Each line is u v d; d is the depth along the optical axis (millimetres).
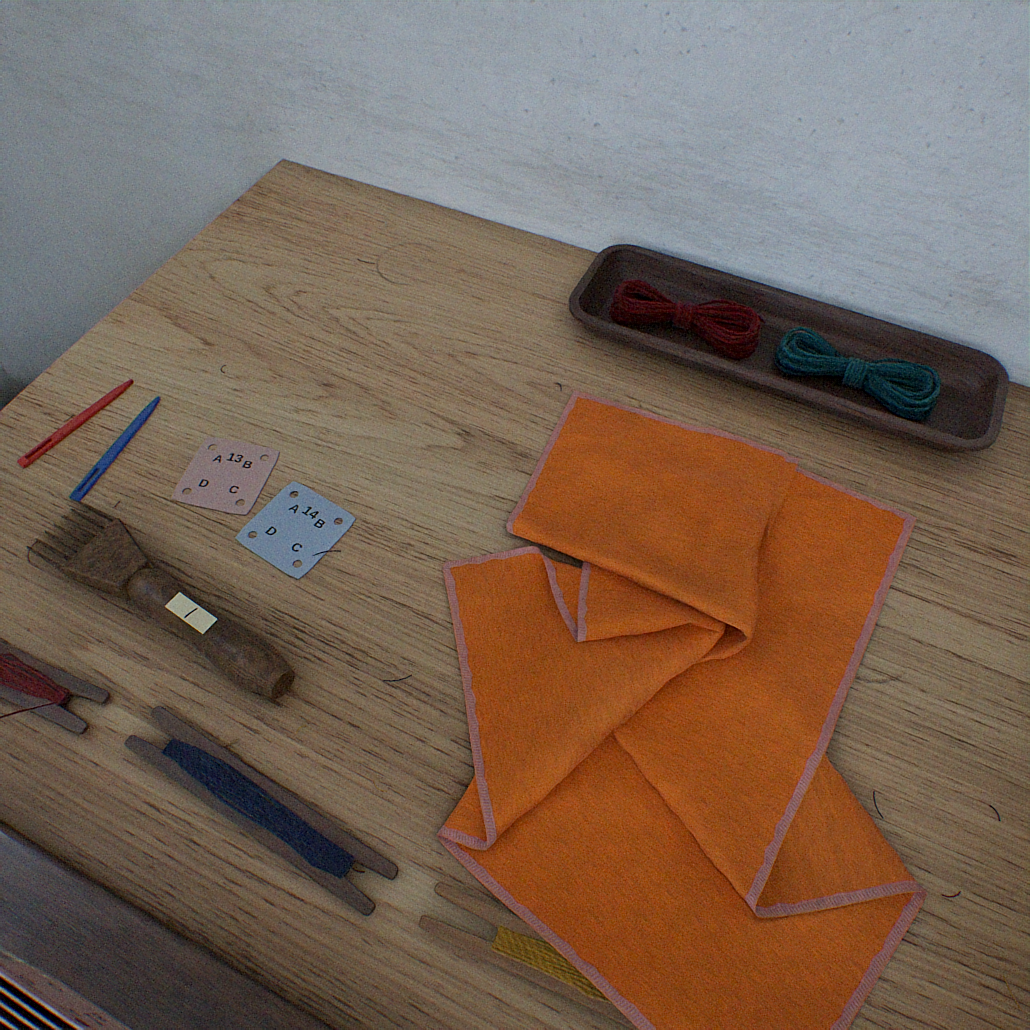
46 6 742
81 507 532
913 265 563
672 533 503
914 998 373
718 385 591
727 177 577
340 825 419
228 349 613
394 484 541
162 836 416
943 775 432
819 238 580
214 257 674
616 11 525
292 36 650
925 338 582
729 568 478
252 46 674
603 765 434
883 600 489
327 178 735
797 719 440
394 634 480
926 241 547
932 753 439
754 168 563
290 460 553
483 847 408
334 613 488
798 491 535
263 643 453
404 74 631
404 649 475
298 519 525
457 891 395
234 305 640
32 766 436
